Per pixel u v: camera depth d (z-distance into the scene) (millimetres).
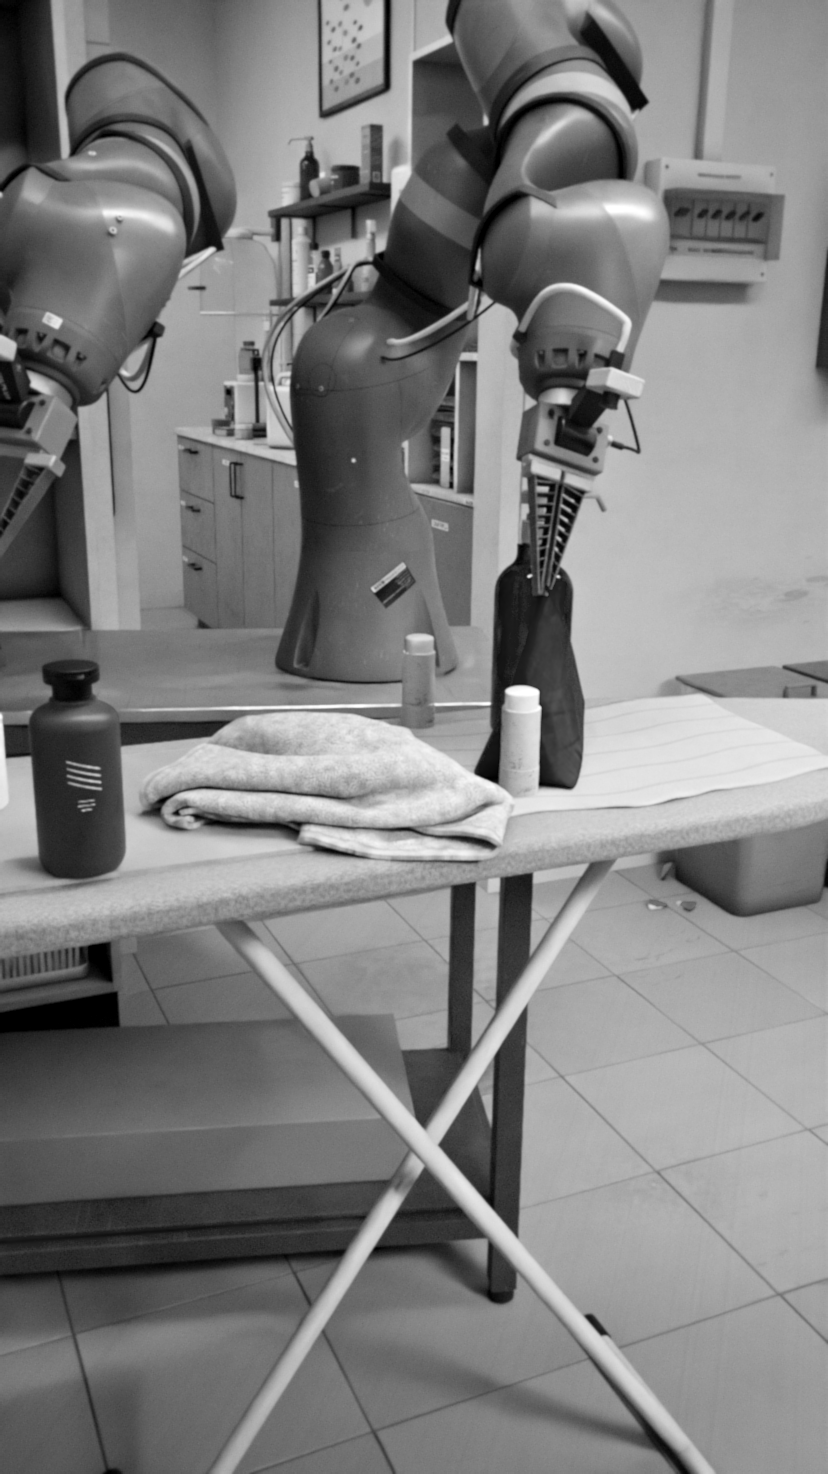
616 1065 2376
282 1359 1333
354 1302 1778
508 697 1099
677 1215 1967
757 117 2865
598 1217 1959
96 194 1134
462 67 3303
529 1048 2428
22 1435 1558
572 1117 2213
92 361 1133
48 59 2007
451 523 3273
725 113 2831
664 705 1417
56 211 1119
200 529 5585
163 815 1017
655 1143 2144
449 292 1516
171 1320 1741
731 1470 1524
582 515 2956
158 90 1410
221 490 5212
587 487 1161
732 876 2994
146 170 1266
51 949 884
